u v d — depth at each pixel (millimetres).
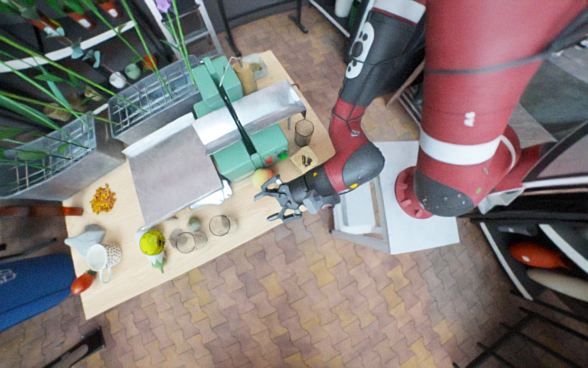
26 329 1223
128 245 576
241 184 634
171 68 598
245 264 1396
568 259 1041
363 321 1293
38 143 523
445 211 280
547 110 897
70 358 1004
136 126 533
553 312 1289
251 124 525
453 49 141
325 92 1777
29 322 1233
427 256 1412
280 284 1363
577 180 176
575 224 843
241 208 615
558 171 197
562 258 1062
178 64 599
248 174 598
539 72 865
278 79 742
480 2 112
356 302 1331
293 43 1944
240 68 458
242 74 459
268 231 1459
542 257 1078
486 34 120
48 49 1053
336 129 431
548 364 1205
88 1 281
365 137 397
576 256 897
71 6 964
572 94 822
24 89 1382
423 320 1283
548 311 1290
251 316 1301
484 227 1340
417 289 1347
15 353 1190
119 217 599
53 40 1075
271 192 467
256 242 1438
